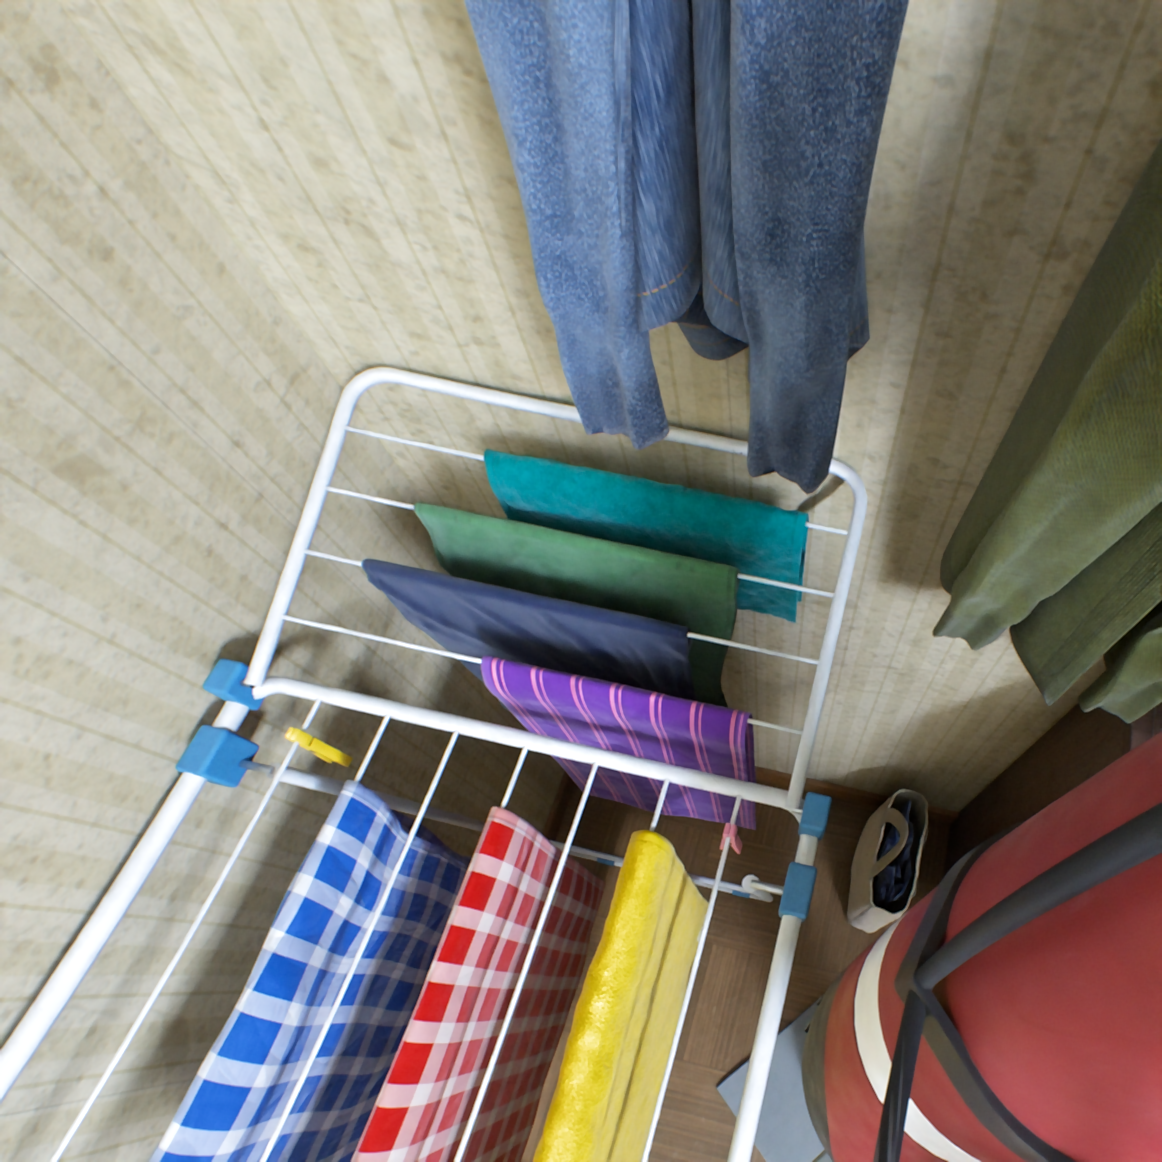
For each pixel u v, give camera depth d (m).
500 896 0.539
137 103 0.458
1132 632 0.574
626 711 0.551
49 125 0.422
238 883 0.653
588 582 0.599
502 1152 0.683
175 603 0.536
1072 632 0.503
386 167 0.448
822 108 0.239
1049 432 0.404
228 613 0.580
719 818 0.837
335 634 0.701
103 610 0.490
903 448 0.555
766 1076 0.473
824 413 0.354
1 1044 0.498
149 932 0.578
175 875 0.588
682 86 0.266
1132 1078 0.127
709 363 0.521
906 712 1.024
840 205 0.257
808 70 0.232
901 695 0.975
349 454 0.670
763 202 0.265
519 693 0.559
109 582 0.490
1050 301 0.423
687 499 0.556
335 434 0.577
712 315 0.326
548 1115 0.460
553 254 0.307
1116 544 0.430
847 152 0.243
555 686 0.546
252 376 0.560
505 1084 0.649
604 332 0.336
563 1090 0.459
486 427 0.647
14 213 0.413
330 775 0.739
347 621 0.714
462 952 0.505
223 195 0.498
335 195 0.474
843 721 1.112
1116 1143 0.150
